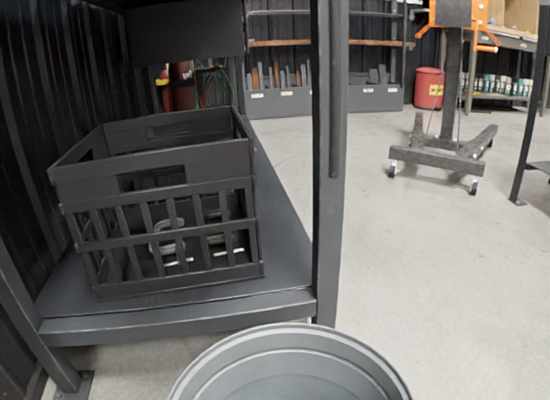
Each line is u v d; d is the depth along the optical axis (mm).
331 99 183
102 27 1280
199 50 1363
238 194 888
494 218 1168
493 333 691
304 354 452
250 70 2902
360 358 404
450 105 1520
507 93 3011
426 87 2957
